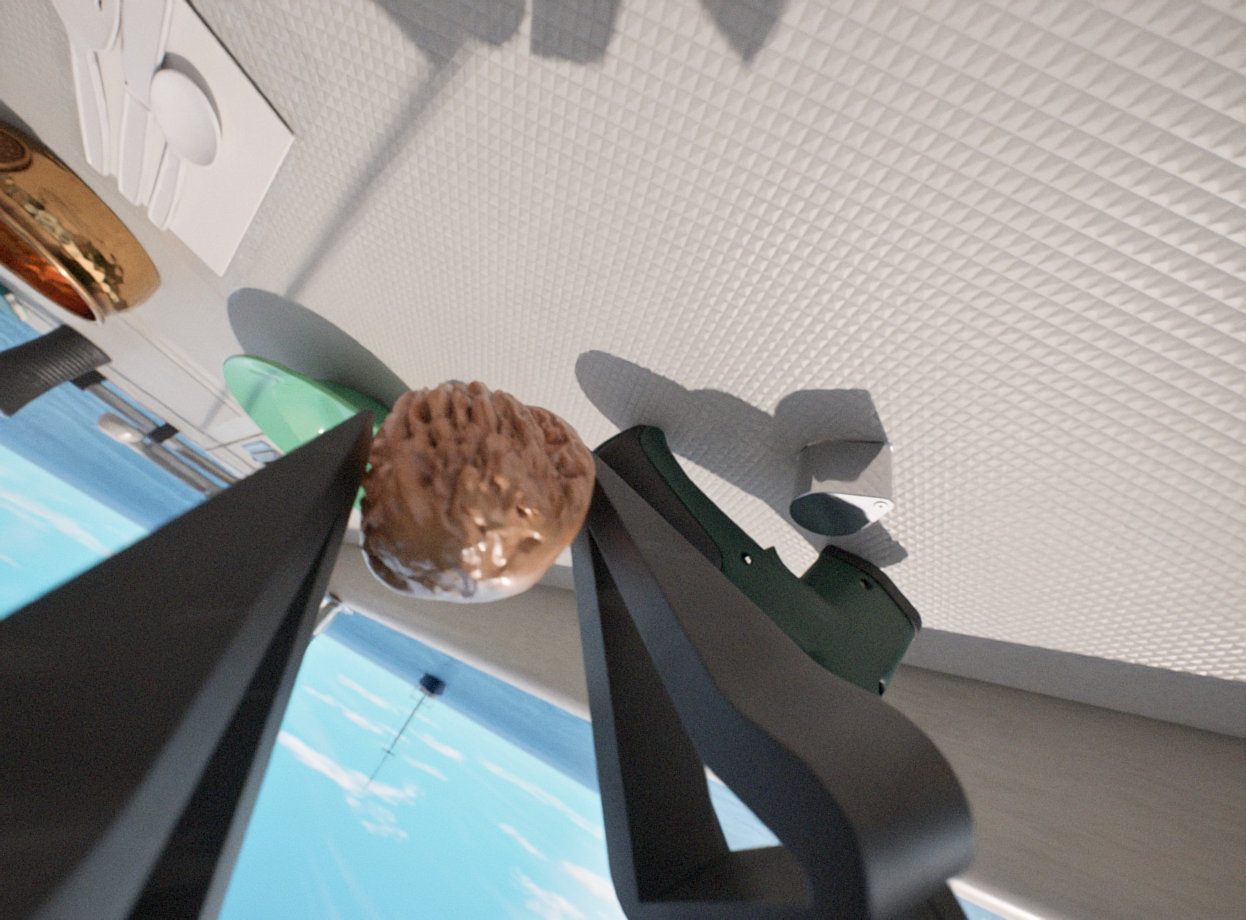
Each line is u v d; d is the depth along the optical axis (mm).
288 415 348
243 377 298
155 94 168
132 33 155
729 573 161
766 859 54
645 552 64
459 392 67
